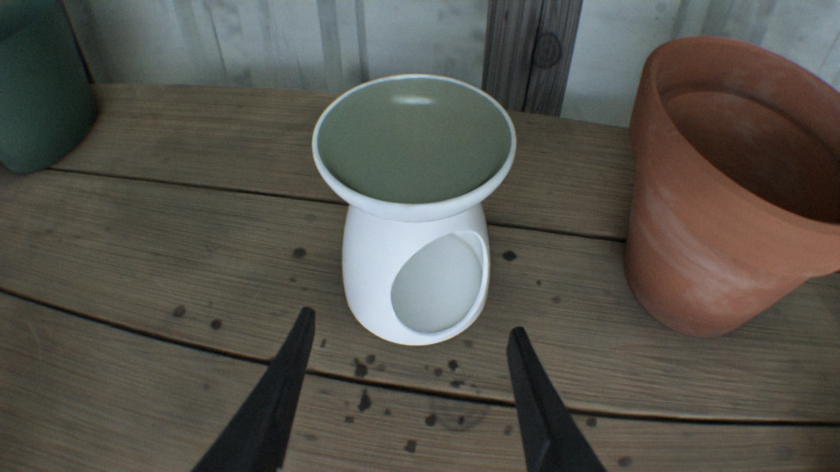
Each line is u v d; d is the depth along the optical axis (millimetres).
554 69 463
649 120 232
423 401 285
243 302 323
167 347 301
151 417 272
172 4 461
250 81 528
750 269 225
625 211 372
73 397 275
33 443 253
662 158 226
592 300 326
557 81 472
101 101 462
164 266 339
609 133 426
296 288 330
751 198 193
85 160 407
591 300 326
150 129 430
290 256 346
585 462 117
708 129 310
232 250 348
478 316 319
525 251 350
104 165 403
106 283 329
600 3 404
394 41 469
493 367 298
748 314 271
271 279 334
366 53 485
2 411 263
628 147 416
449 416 280
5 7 376
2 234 355
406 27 455
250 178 390
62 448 253
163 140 420
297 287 331
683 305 282
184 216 367
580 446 123
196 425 271
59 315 311
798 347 299
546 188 385
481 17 436
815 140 270
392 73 497
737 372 291
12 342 295
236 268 339
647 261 289
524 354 164
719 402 279
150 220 364
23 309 312
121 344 300
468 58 471
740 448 260
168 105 451
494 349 305
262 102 449
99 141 423
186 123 433
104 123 439
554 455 122
